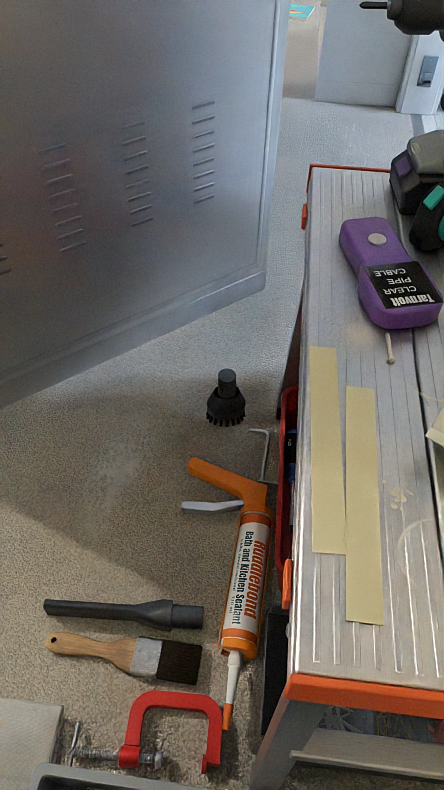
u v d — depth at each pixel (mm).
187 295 1211
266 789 698
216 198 1086
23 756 739
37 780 595
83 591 893
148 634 854
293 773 747
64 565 919
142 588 897
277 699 746
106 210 964
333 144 1793
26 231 904
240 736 773
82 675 817
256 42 923
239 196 1117
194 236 1116
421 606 383
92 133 863
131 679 815
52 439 1072
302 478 445
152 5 794
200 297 1240
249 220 1175
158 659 816
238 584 854
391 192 702
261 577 869
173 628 860
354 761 566
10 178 835
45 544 941
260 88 984
